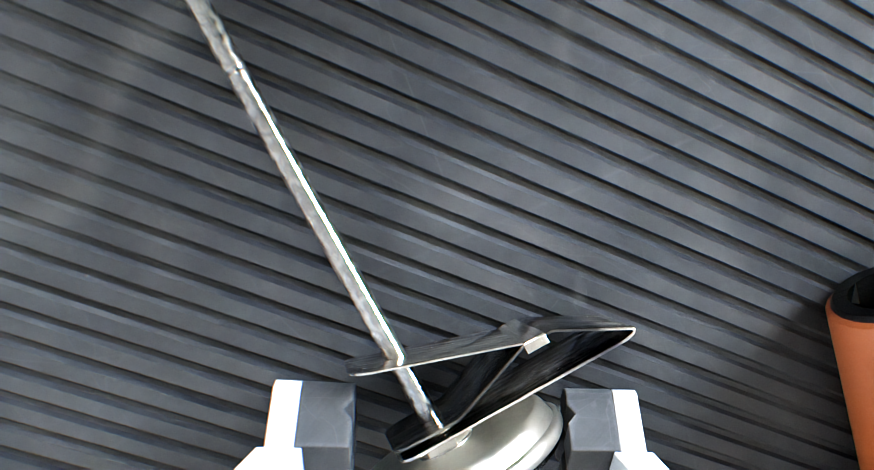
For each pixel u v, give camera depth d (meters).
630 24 0.185
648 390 0.216
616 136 0.193
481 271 0.196
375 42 0.175
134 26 0.165
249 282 0.186
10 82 0.163
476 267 0.196
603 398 0.188
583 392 0.188
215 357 0.189
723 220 0.205
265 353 0.192
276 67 0.173
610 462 0.183
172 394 0.190
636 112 0.192
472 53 0.180
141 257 0.180
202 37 0.168
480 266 0.196
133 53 0.167
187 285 0.183
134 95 0.169
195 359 0.189
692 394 0.220
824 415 0.231
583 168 0.193
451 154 0.187
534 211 0.194
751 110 0.197
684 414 0.220
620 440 0.182
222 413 0.194
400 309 0.195
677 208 0.201
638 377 0.215
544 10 0.180
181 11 0.166
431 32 0.177
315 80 0.175
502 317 0.201
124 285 0.181
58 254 0.175
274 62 0.172
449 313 0.198
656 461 0.180
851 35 0.196
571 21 0.182
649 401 0.217
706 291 0.211
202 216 0.180
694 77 0.192
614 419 0.185
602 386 0.213
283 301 0.189
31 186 0.170
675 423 0.221
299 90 0.176
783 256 0.212
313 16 0.171
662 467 0.179
